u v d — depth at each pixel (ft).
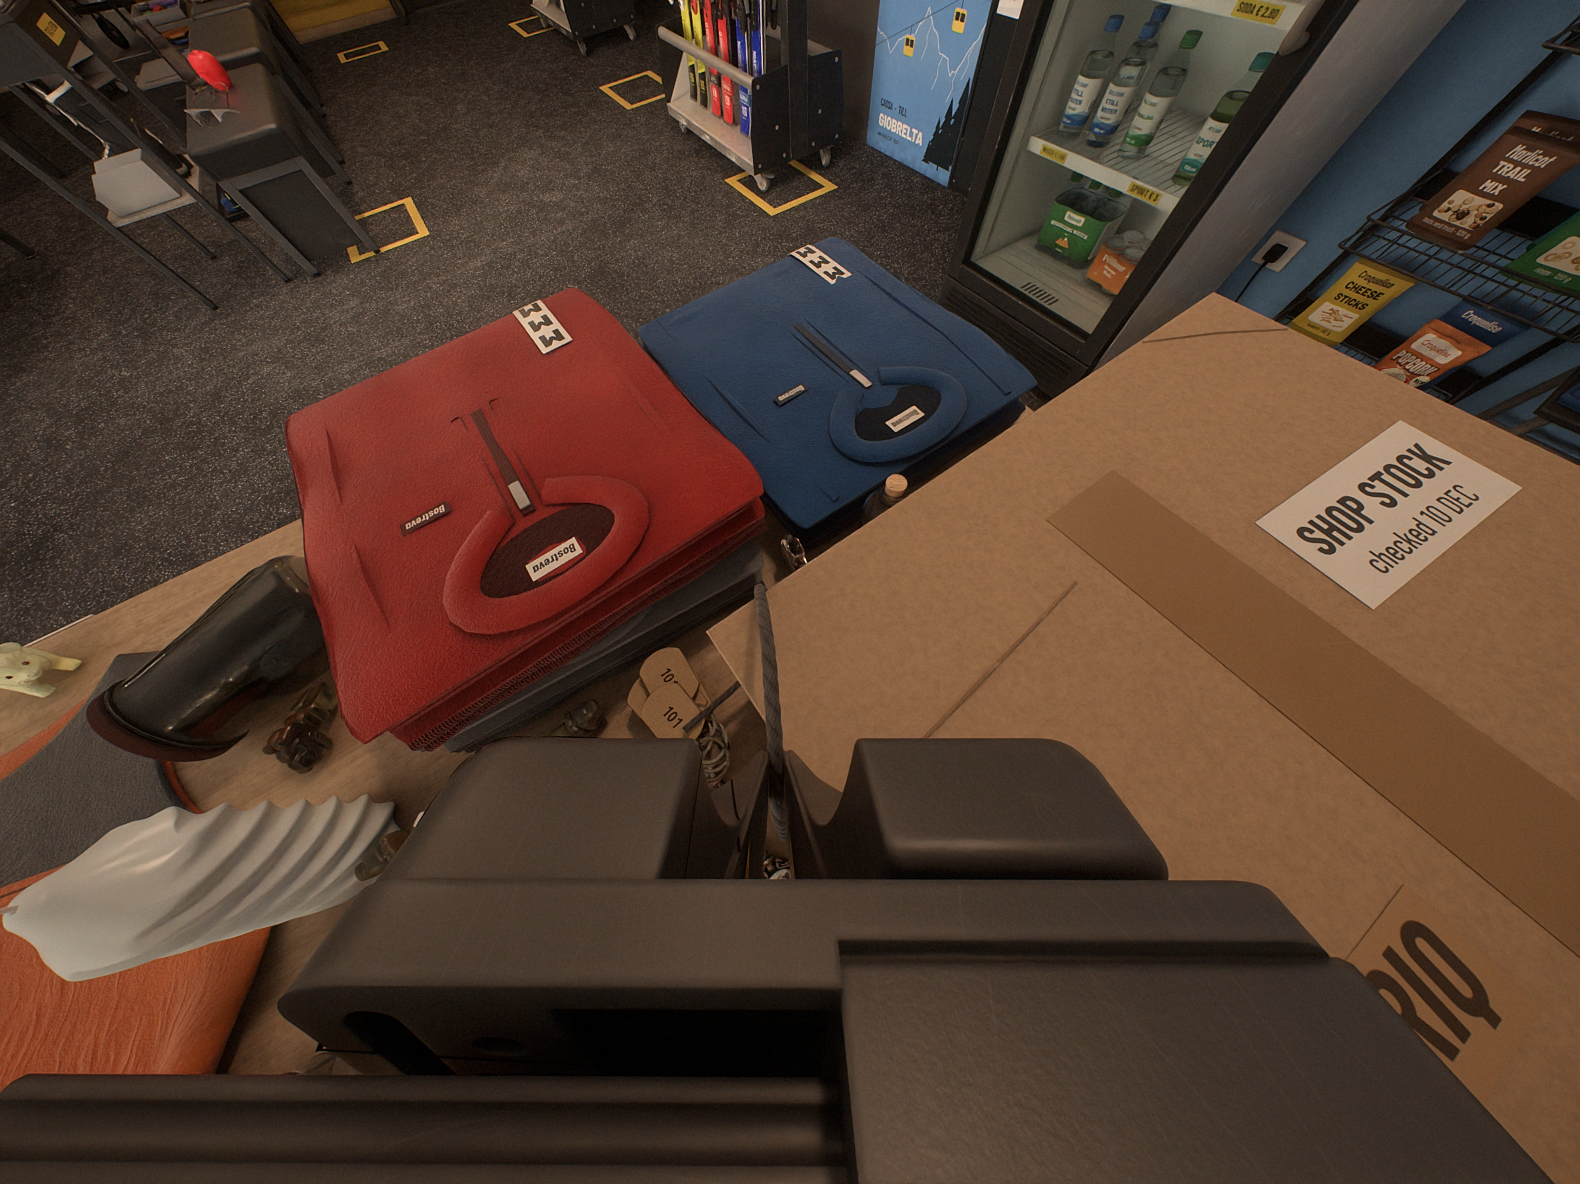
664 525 0.930
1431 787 0.489
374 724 0.784
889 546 0.673
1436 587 0.587
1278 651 0.564
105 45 14.554
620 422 1.081
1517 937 0.431
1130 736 0.534
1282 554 0.623
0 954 0.984
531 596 0.842
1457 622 0.566
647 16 11.821
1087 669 0.572
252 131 5.742
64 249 8.115
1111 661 0.575
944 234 6.332
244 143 5.749
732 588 1.190
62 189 5.410
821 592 0.647
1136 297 3.560
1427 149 3.284
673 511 0.943
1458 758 0.499
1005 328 4.699
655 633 1.149
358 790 1.107
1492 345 3.324
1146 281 3.449
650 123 8.750
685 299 6.081
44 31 4.975
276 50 9.235
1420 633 0.563
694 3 6.373
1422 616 0.572
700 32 6.944
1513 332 3.229
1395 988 0.421
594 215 7.287
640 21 11.673
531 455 1.046
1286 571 0.612
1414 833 0.473
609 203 7.431
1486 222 2.896
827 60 6.226
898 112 6.907
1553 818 0.469
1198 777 0.510
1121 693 0.556
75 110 5.456
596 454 1.044
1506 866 0.454
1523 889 0.446
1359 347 3.981
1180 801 0.501
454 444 1.086
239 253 7.572
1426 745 0.507
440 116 9.701
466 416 1.130
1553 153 2.630
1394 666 0.548
